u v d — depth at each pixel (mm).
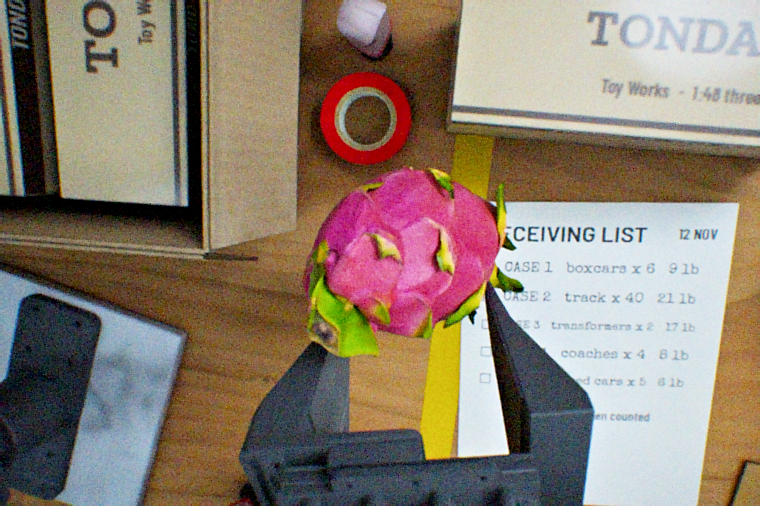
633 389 403
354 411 429
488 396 414
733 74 237
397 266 163
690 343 391
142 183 287
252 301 416
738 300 382
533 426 151
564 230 381
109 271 421
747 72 236
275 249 405
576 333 397
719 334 387
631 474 419
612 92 243
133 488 450
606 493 424
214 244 240
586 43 239
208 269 413
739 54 235
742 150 277
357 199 175
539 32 240
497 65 245
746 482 408
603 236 379
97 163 287
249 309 417
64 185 291
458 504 142
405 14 359
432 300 177
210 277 414
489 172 378
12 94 278
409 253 169
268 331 420
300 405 165
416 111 373
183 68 271
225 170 240
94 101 279
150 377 425
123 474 448
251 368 429
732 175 364
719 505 420
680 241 375
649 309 388
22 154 287
